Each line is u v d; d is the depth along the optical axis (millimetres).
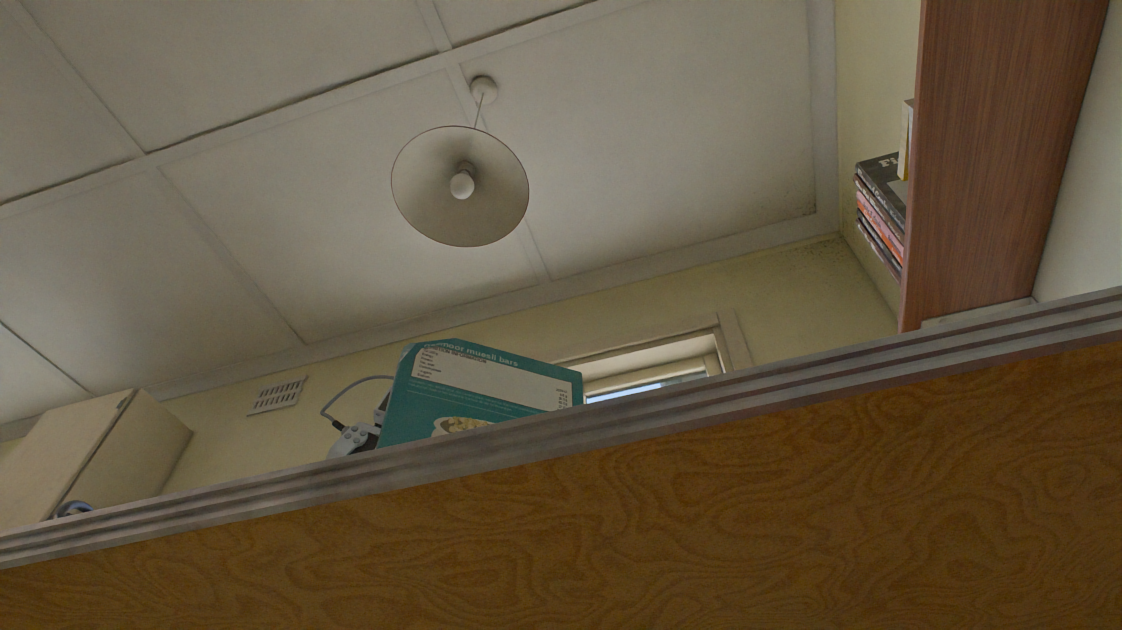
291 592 344
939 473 280
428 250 2271
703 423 251
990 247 1016
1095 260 906
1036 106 852
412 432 378
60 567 318
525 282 2385
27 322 2453
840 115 1863
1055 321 233
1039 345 228
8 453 2775
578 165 2056
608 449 260
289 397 2427
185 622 367
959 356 236
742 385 258
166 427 2342
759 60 1835
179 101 1871
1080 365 233
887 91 1483
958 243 1009
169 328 2495
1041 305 240
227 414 2483
